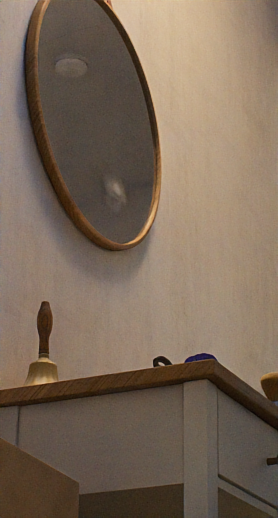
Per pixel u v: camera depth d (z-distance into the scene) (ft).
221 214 10.576
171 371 6.452
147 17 9.884
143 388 6.564
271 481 6.974
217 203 10.537
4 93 7.701
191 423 6.357
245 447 6.718
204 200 10.293
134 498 6.573
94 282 8.340
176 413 6.439
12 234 7.510
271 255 11.511
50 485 5.381
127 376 6.549
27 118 7.906
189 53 10.551
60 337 7.814
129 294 8.774
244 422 6.764
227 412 6.578
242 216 11.012
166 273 9.386
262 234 11.391
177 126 10.050
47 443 6.694
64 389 6.681
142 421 6.504
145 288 9.020
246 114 11.556
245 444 6.725
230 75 11.353
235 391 6.602
